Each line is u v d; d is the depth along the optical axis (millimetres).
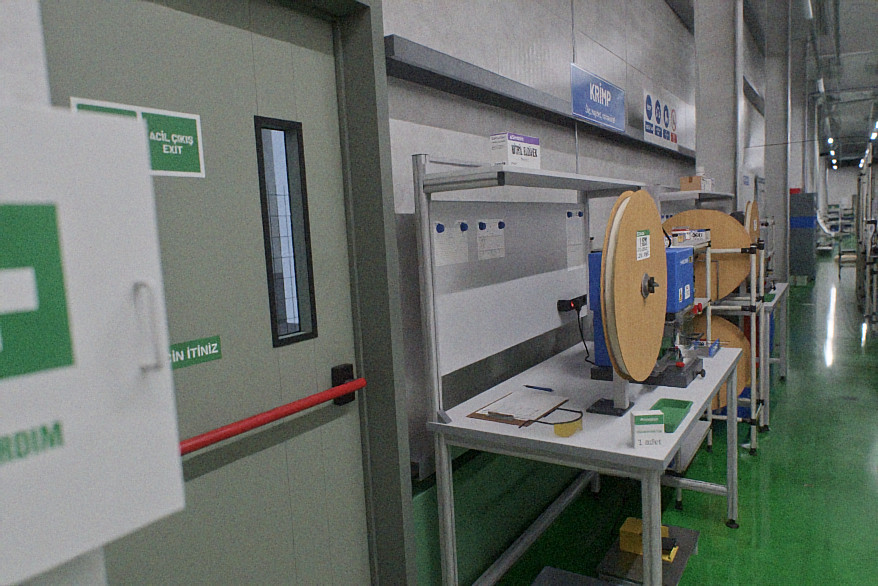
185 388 1451
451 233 2045
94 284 610
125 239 636
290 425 1730
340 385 1811
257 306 1627
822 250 20759
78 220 597
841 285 11583
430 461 2006
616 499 3221
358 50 1821
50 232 575
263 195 1635
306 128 1768
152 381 663
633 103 4449
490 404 2122
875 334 6996
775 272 10689
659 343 2071
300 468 1765
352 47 1833
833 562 2538
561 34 3302
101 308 616
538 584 2247
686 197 4217
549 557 2696
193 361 1468
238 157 1571
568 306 2803
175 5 1418
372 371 1940
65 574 722
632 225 1788
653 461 1575
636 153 4529
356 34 1819
